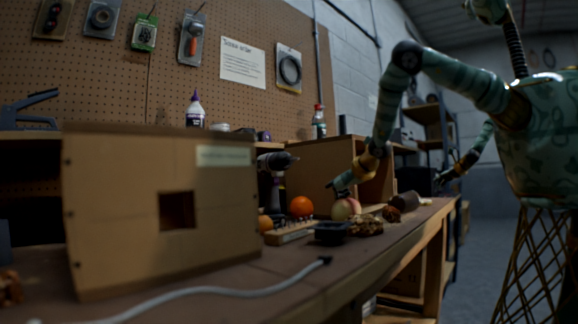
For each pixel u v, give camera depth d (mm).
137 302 255
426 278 1152
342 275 343
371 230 551
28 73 463
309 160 853
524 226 548
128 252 280
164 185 323
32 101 420
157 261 308
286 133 1277
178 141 339
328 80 1584
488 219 4196
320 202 828
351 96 1848
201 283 326
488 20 524
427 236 878
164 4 788
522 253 2225
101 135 260
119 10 652
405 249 540
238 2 1054
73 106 586
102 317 208
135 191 292
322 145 815
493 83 382
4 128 362
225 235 393
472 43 4383
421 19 3827
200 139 366
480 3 494
